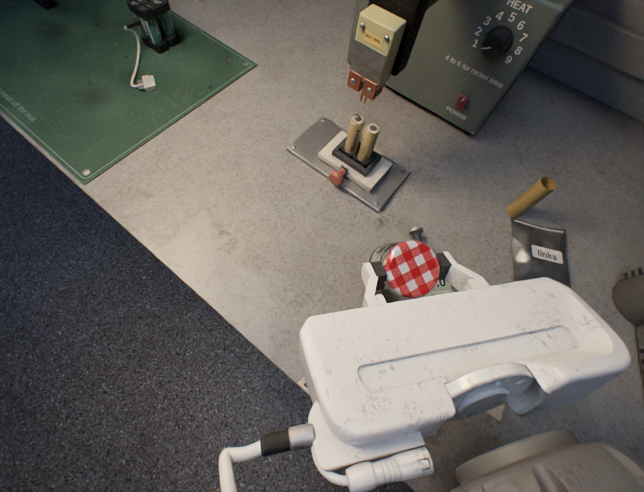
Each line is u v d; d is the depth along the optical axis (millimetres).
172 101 498
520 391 187
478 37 397
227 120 491
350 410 160
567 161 505
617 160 514
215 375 1137
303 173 456
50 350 1134
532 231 427
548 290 221
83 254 1302
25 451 1001
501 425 329
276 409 1103
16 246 1296
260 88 529
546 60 587
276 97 522
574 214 459
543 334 198
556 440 141
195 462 1020
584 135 535
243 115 498
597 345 187
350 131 406
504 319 203
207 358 1160
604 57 522
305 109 514
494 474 133
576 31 521
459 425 326
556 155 509
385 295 383
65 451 1008
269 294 373
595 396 349
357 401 163
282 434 162
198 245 394
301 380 334
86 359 1130
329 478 152
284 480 1016
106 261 1296
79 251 1306
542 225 446
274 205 429
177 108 492
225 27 596
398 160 480
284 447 159
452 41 420
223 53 558
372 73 319
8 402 1056
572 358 177
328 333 192
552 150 513
